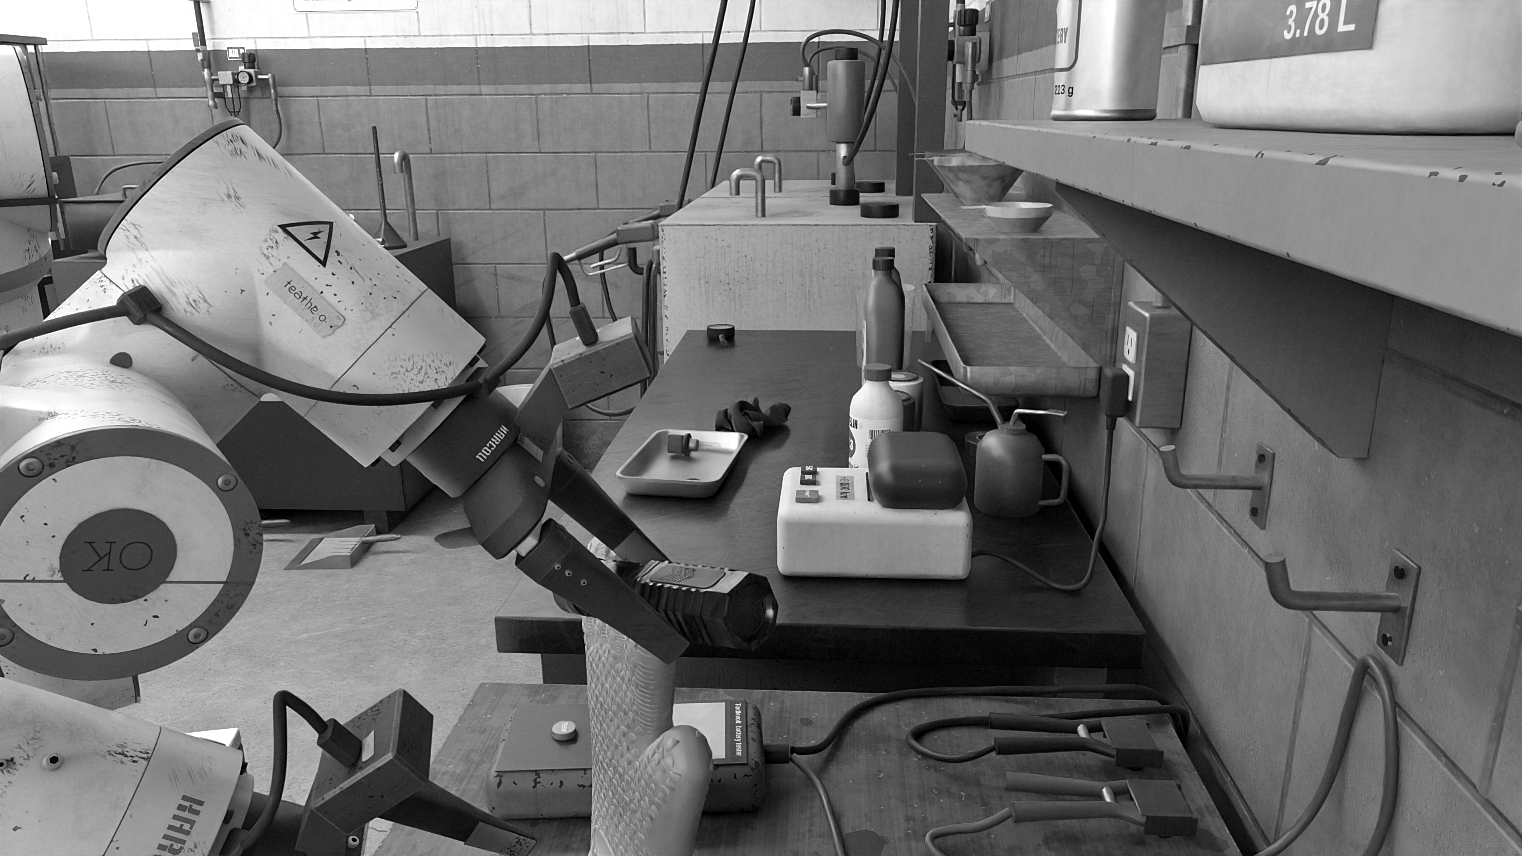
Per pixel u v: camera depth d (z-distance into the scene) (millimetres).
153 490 312
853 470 1175
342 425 441
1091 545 1153
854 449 1277
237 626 2882
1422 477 604
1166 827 732
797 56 3627
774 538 1180
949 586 1058
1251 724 846
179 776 410
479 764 843
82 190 3932
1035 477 1224
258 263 414
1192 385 993
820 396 1759
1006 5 2112
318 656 2719
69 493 299
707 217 2444
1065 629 969
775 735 878
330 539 3455
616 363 463
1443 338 585
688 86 3680
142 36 3754
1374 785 654
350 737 424
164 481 313
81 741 397
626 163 3771
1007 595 1037
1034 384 1289
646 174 3777
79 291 409
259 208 415
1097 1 630
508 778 762
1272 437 811
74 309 402
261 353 425
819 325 2362
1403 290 170
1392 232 174
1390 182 174
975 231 1293
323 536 3464
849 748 859
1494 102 292
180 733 434
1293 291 639
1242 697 865
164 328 393
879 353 1633
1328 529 718
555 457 545
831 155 3716
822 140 3703
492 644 2773
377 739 425
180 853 398
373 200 3870
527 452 478
